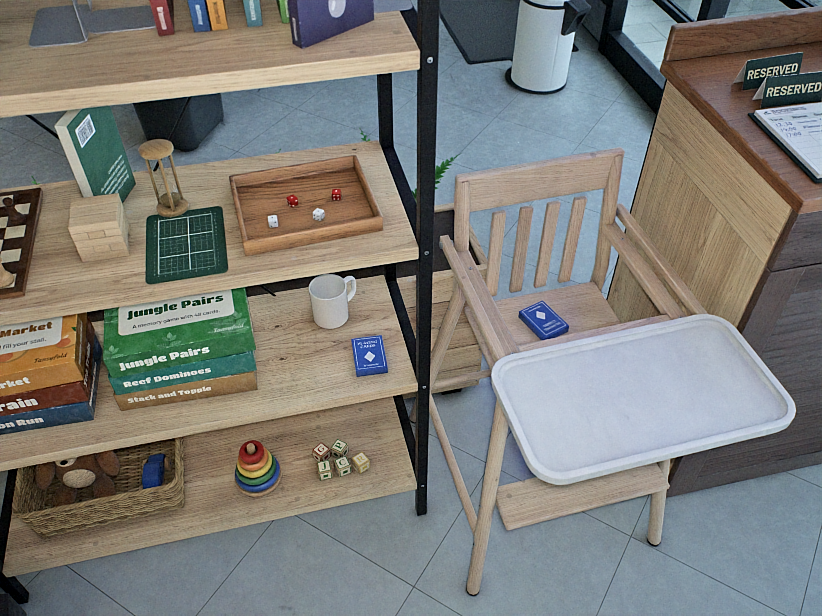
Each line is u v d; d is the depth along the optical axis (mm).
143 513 1719
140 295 1182
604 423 1215
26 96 919
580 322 1617
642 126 3196
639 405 1241
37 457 1401
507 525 1546
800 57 1403
